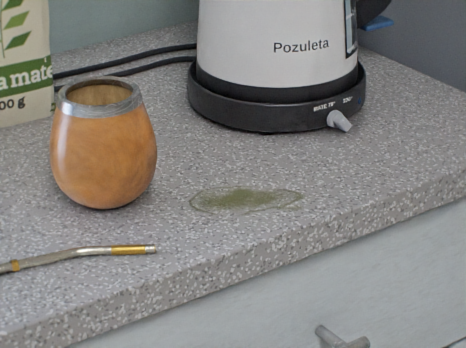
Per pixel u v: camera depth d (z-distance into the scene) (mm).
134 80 1163
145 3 1297
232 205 924
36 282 820
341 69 1044
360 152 1010
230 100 1034
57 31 1244
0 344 765
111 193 888
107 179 880
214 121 1071
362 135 1042
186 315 877
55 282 820
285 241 887
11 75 1045
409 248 1003
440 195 976
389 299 1013
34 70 1055
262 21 1002
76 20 1253
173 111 1092
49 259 840
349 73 1056
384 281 1000
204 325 892
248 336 925
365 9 1123
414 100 1114
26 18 1031
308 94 1031
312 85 1029
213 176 970
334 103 1039
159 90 1139
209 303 886
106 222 899
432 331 1070
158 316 860
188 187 952
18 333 770
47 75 1067
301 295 944
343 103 1047
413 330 1052
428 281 1037
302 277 936
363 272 979
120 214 911
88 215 910
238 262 866
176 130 1054
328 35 1020
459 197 993
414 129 1054
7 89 1048
